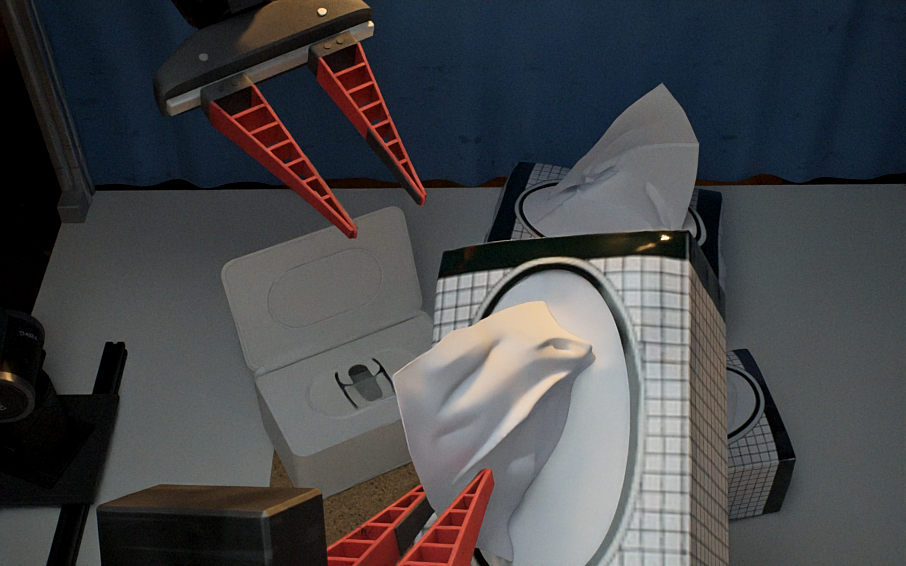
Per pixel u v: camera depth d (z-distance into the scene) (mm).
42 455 1075
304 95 1319
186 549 344
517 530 603
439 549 457
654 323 620
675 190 1141
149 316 1262
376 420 1071
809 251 1324
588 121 1345
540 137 1359
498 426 535
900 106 1332
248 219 1368
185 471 1121
